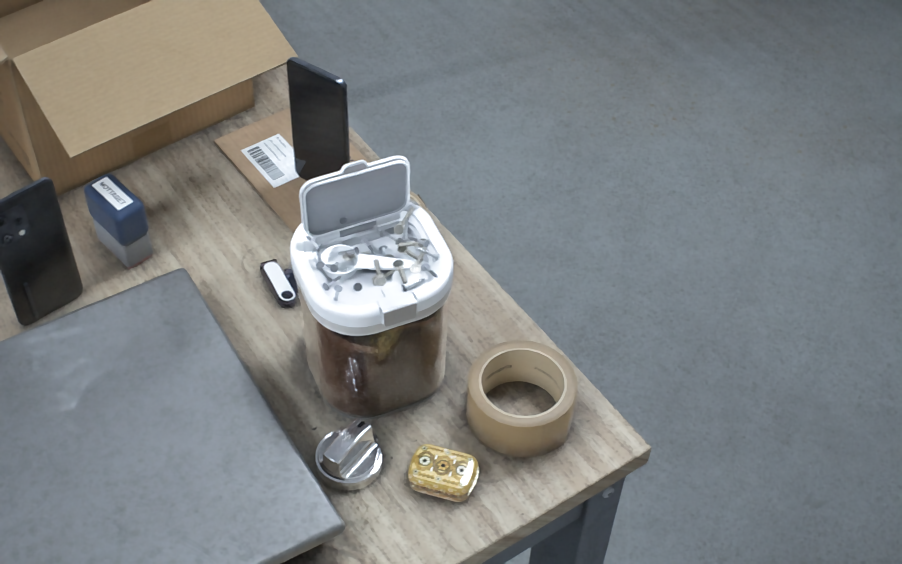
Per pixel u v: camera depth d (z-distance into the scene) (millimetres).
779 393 2261
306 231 1045
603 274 2454
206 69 1212
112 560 967
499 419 1071
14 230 1100
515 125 2754
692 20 3049
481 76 2870
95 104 1165
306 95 1235
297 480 1025
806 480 2130
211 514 1000
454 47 2943
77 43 1189
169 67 1202
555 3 3079
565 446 1110
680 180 2646
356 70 2874
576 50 2948
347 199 1037
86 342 1119
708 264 2479
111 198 1201
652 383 2271
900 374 2296
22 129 1248
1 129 1354
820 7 3113
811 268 2479
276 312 1210
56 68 1172
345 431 1069
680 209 2585
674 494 2108
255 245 1270
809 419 2221
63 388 1082
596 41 2975
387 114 2769
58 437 1046
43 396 1075
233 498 1011
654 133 2749
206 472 1027
